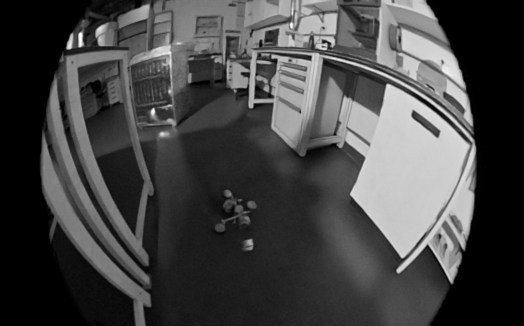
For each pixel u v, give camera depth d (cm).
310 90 116.7
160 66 140.1
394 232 62.1
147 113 166.9
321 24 145.3
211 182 111.8
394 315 35.7
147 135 163.3
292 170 131.5
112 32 30.0
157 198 92.7
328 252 75.0
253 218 91.5
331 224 90.2
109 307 29.2
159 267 58.7
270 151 152.0
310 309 51.9
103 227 28.9
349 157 160.1
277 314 50.9
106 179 95.1
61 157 12.1
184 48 169.2
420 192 45.7
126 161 119.2
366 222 90.3
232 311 50.7
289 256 73.8
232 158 137.6
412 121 46.8
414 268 52.5
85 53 15.0
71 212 14.0
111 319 25.1
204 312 48.2
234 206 97.2
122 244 59.9
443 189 30.6
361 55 72.3
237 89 381.2
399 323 29.9
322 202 105.0
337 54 79.2
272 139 172.1
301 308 52.6
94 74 251.3
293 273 66.5
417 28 41.9
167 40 339.6
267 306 53.8
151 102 162.4
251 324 47.0
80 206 19.8
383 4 40.9
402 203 57.5
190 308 48.0
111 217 35.4
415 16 31.7
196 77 423.3
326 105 140.1
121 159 120.7
